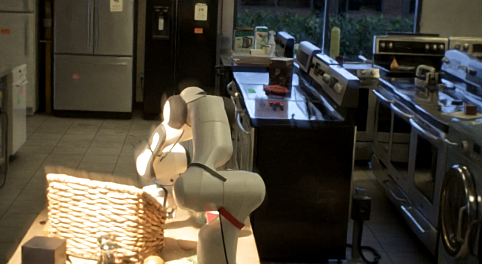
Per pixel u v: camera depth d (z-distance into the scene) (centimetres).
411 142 606.1
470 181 449.6
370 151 810.5
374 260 543.9
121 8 967.6
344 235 529.9
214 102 242.0
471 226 421.3
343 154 520.0
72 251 271.5
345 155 520.1
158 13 978.8
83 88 982.7
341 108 532.9
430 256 556.7
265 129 514.8
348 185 523.9
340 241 530.5
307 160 519.7
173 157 284.7
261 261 532.4
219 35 1063.1
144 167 281.7
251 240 297.6
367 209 527.2
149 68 984.1
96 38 967.3
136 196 259.9
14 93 731.4
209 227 231.1
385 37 853.5
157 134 272.5
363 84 797.6
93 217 267.7
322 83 600.3
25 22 969.5
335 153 519.6
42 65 1039.3
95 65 978.3
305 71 702.6
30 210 618.6
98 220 266.7
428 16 1077.9
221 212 227.7
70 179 267.3
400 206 632.3
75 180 266.7
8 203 633.8
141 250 264.2
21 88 761.7
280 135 515.9
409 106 614.5
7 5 964.8
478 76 637.2
